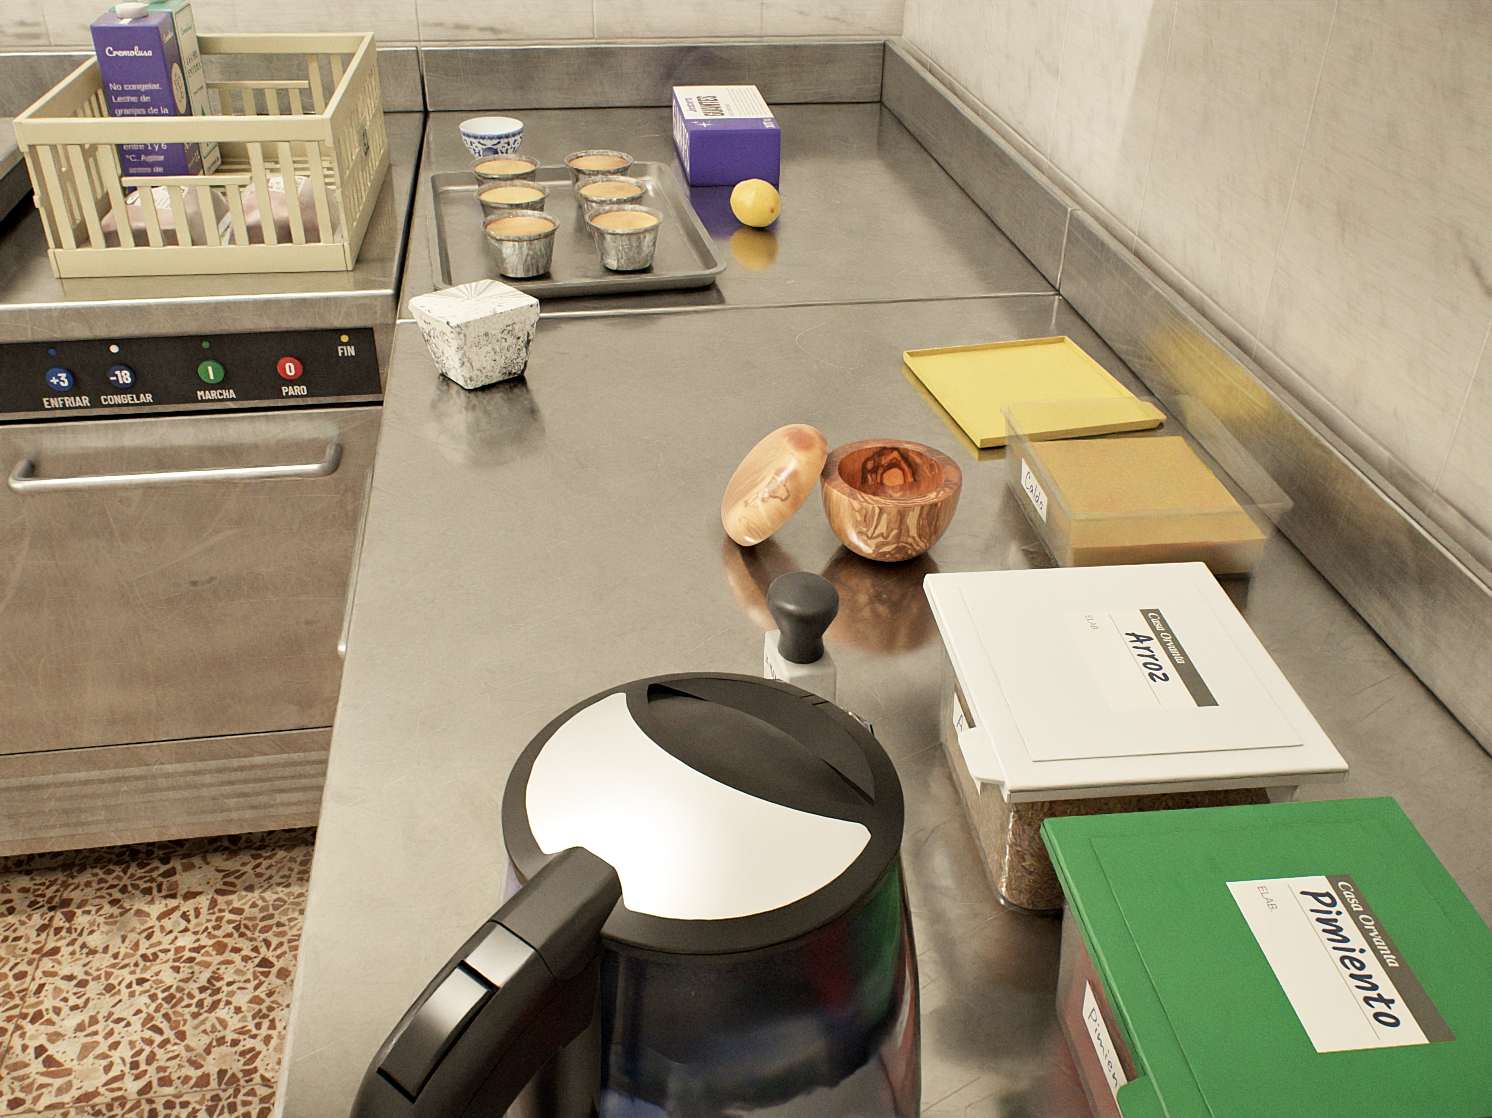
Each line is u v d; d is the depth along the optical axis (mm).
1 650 1560
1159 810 673
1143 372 1230
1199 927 549
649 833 393
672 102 2018
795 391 1206
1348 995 521
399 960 659
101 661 1590
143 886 1850
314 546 1554
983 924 686
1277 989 524
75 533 1497
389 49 1914
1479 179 827
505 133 1695
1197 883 570
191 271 1408
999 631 721
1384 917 556
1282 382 1064
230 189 1370
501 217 1433
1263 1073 491
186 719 1653
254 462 1486
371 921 680
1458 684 827
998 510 1037
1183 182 1202
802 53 2010
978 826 735
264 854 1905
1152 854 583
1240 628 730
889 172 1766
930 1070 613
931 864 721
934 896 702
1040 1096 603
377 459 1085
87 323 1354
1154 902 560
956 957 668
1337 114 967
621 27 1982
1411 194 892
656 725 431
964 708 754
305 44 1663
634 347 1279
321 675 1651
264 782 1731
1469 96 831
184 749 1683
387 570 949
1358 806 613
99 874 1866
